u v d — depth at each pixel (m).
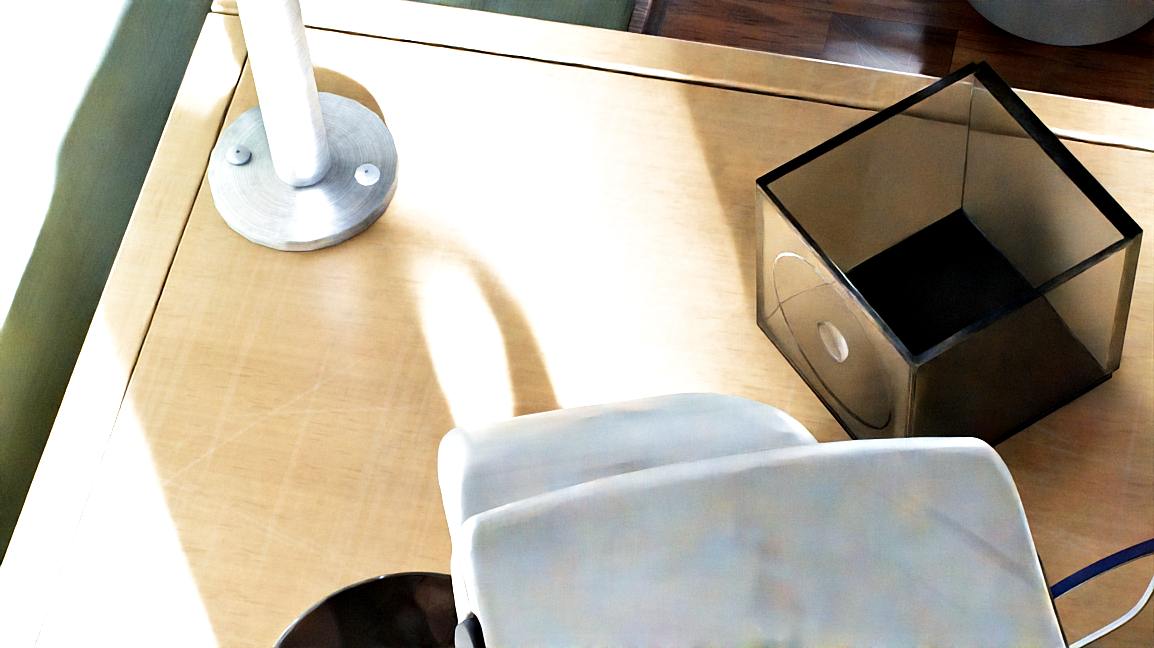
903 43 2.152
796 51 2.153
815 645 0.349
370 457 0.947
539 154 1.004
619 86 1.017
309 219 0.988
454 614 0.819
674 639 0.348
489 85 1.020
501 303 0.974
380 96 1.020
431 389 0.959
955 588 0.354
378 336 0.970
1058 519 0.923
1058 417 0.942
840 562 0.353
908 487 0.358
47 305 1.052
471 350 0.966
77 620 0.922
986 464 0.361
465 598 0.361
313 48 1.033
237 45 1.035
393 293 0.979
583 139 1.007
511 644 0.347
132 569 0.930
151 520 0.939
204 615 0.921
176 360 0.969
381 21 1.037
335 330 0.972
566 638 0.347
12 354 1.026
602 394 0.955
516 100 1.017
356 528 0.934
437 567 0.925
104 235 1.098
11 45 0.977
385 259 0.986
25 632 0.920
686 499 0.355
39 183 1.024
